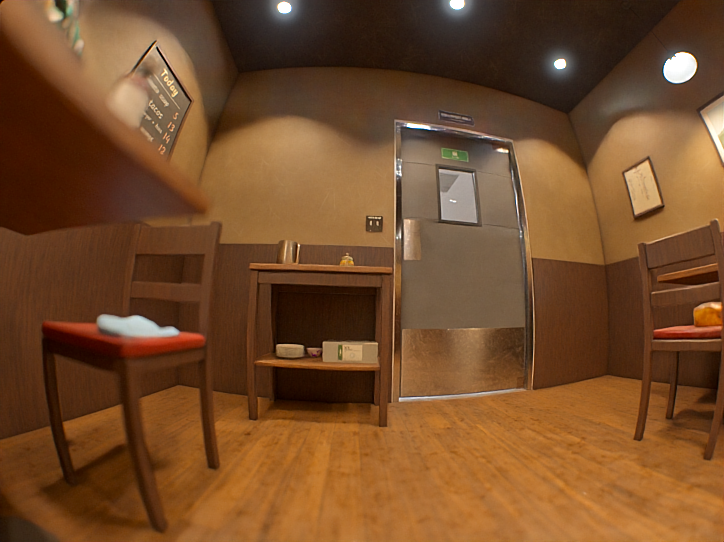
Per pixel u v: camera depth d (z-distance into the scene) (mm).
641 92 1235
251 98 1897
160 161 253
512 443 963
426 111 2037
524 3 1142
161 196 311
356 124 1945
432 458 904
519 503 550
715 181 797
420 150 2009
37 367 431
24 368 361
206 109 1601
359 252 1791
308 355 1598
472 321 1859
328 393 1643
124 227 1008
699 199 970
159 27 746
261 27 1457
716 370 798
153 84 932
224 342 1611
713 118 646
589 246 2040
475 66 1937
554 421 1124
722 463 260
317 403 1589
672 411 736
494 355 1841
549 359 1834
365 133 1940
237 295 1664
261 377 1609
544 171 2091
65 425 494
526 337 1890
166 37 849
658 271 1411
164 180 272
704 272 659
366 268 1338
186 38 1028
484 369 1819
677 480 346
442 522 521
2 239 274
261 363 1237
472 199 4241
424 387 1760
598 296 1968
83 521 188
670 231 1281
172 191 302
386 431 1189
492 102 2150
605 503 424
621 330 1783
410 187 1951
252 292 1271
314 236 1786
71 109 100
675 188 1175
